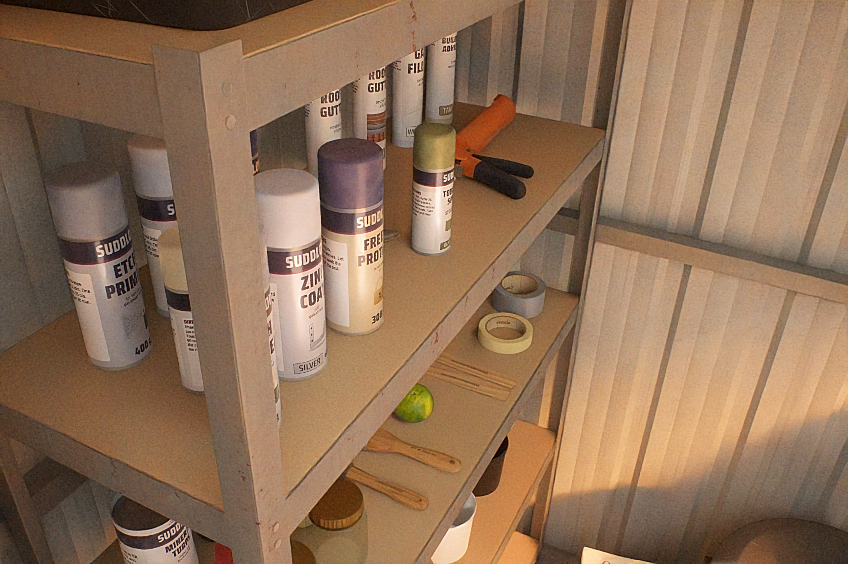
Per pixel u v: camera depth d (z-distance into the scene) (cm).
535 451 172.5
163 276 67.2
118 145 91.1
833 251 137.1
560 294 158.1
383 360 78.6
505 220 106.4
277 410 68.5
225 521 61.4
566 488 194.6
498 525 154.0
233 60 42.2
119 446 66.7
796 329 147.1
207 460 65.7
